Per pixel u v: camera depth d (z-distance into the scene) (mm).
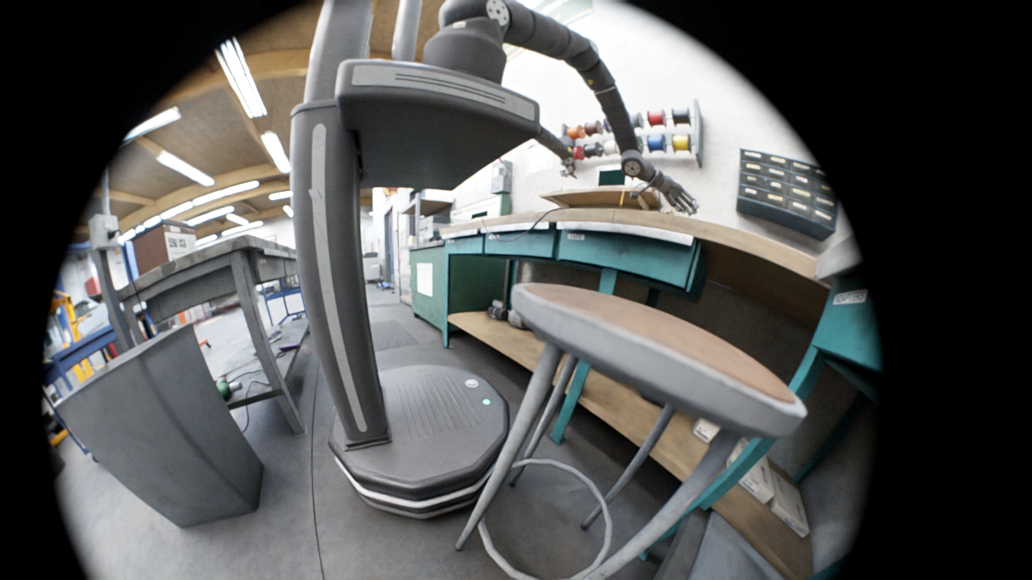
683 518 332
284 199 6252
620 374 100
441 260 1507
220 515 416
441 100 132
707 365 69
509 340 1163
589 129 569
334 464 738
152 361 185
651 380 85
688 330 149
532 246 690
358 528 548
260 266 510
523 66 543
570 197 891
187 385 307
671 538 465
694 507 310
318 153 171
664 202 567
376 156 262
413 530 567
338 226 257
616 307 166
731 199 286
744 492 304
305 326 1394
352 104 109
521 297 166
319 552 463
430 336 1925
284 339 1167
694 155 305
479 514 367
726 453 98
